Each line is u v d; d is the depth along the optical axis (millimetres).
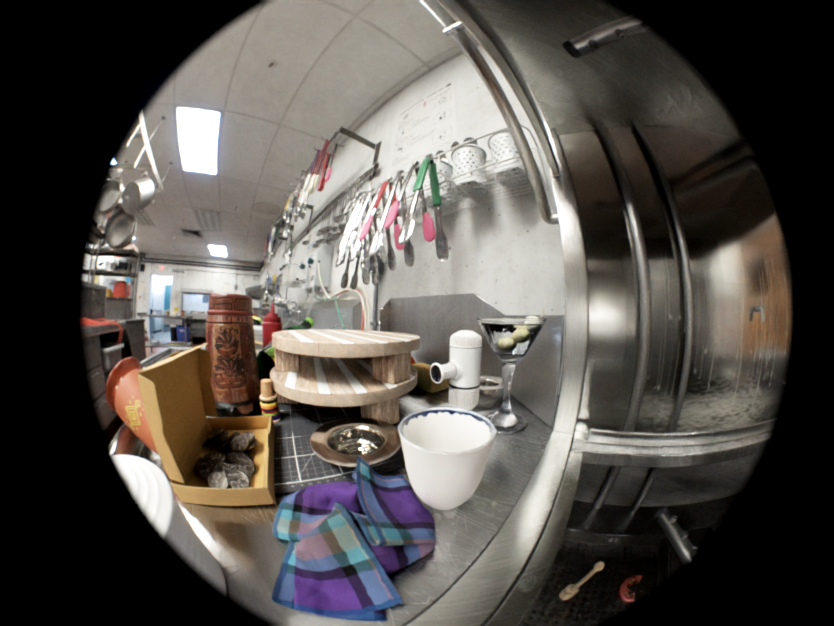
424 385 490
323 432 215
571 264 276
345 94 958
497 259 593
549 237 496
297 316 1398
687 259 154
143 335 915
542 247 509
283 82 641
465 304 609
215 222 2358
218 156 1047
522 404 398
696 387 144
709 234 127
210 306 221
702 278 147
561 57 113
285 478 142
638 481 170
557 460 201
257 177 1683
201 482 73
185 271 3448
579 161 269
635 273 228
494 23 84
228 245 3583
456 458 121
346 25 348
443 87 745
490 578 62
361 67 732
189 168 922
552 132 273
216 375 210
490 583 58
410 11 322
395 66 769
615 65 81
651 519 104
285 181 1946
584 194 273
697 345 152
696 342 154
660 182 177
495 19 77
